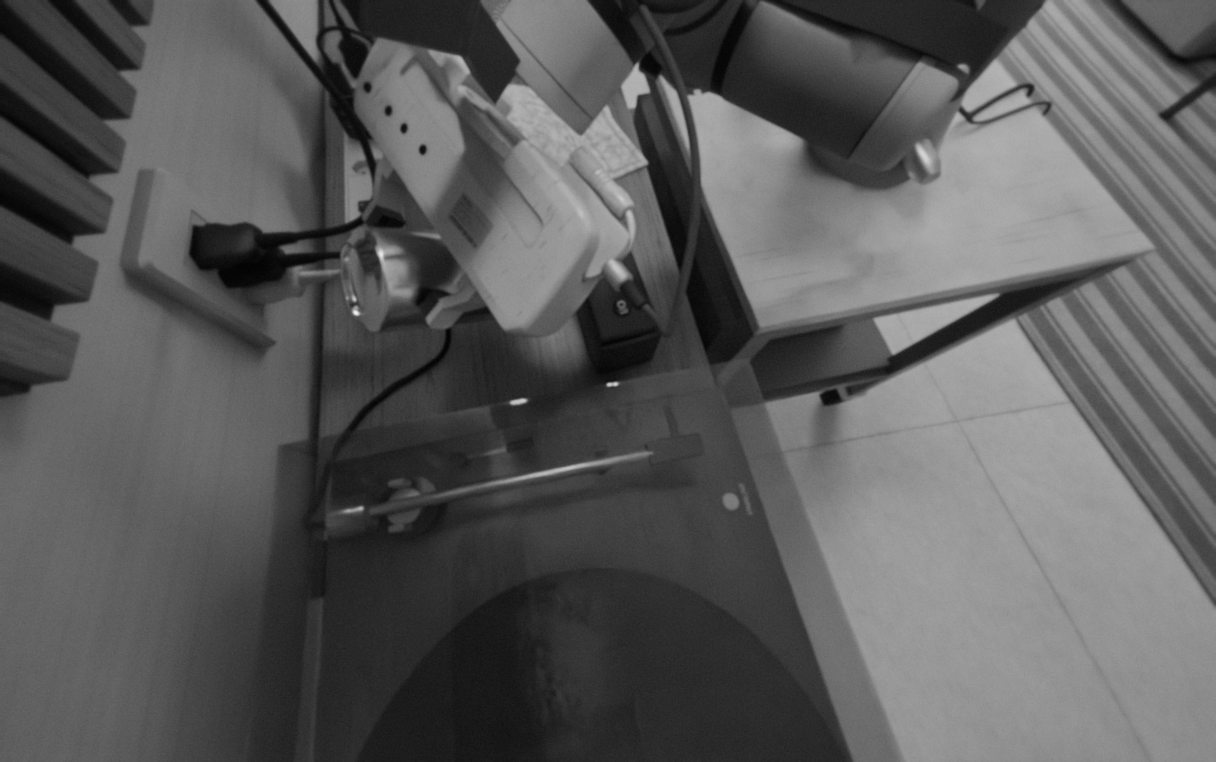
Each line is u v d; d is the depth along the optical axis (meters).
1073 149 1.249
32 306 0.218
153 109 0.327
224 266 0.320
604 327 0.384
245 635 0.323
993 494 0.914
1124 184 1.204
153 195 0.297
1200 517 0.898
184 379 0.306
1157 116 1.293
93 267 0.233
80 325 0.249
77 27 0.266
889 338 1.043
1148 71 1.359
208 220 0.336
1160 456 0.940
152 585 0.264
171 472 0.285
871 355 0.787
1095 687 0.799
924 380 1.004
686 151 0.524
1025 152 0.517
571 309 0.241
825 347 0.792
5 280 0.207
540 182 0.219
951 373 1.011
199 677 0.285
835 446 0.945
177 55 0.363
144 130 0.316
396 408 0.435
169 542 0.277
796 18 0.242
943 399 0.988
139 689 0.250
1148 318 1.058
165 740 0.260
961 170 0.508
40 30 0.233
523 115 0.527
